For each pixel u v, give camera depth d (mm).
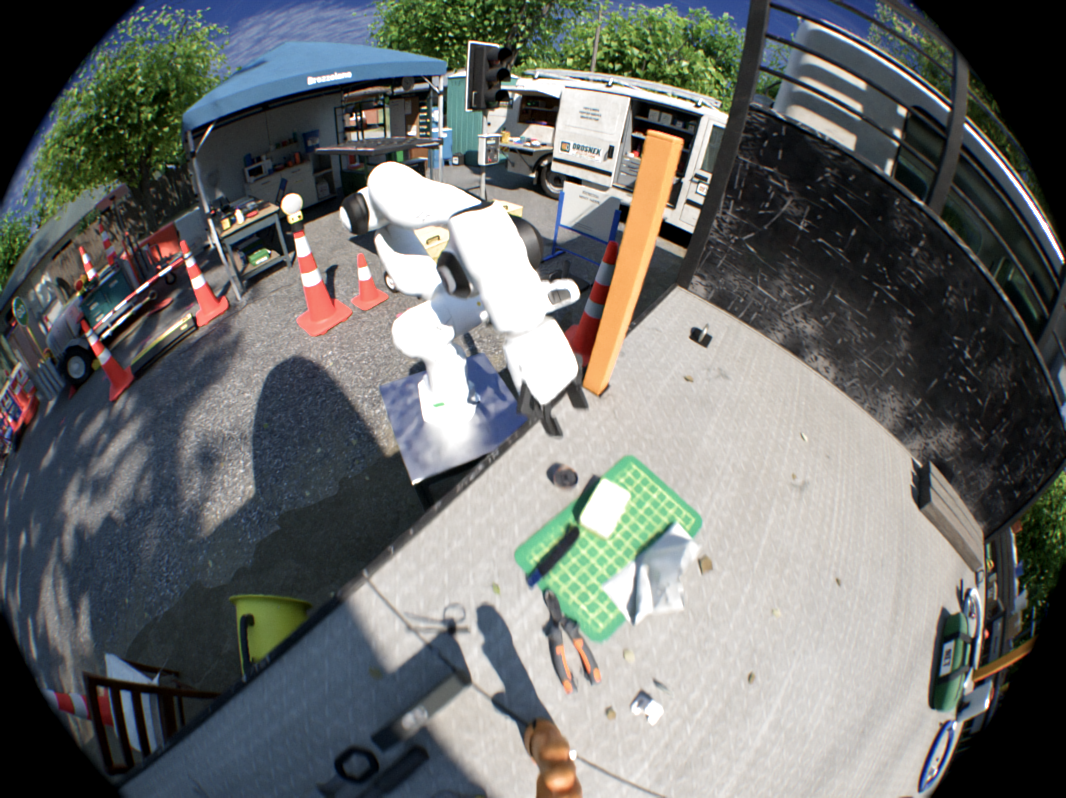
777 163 758
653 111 3223
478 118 5408
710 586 573
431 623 509
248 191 3530
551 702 434
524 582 573
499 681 454
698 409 877
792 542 629
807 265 899
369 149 1523
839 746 256
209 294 2413
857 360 916
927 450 763
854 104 457
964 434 574
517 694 441
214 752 212
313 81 1829
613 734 392
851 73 331
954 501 595
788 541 631
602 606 548
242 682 343
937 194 347
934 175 326
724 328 1158
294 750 293
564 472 701
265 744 280
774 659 455
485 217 389
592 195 2707
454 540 613
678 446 792
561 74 3744
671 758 349
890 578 524
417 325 709
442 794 293
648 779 324
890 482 744
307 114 3658
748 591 561
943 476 708
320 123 3967
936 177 317
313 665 418
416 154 5519
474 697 431
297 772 262
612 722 408
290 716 339
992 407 414
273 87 1577
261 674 375
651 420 838
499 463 729
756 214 931
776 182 805
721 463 768
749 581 575
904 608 450
